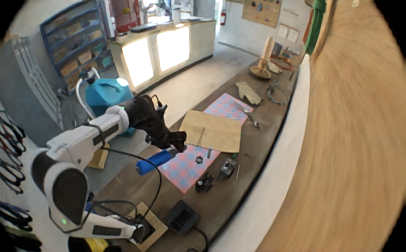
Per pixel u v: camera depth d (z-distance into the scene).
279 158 0.427
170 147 0.485
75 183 0.100
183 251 0.349
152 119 0.326
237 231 0.304
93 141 0.155
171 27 1.533
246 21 2.509
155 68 1.812
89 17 1.551
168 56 1.859
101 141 0.173
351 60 0.107
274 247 0.107
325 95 0.215
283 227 0.125
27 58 0.495
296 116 0.501
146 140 0.427
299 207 0.125
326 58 0.270
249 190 0.548
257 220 0.253
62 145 0.104
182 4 3.070
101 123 0.177
